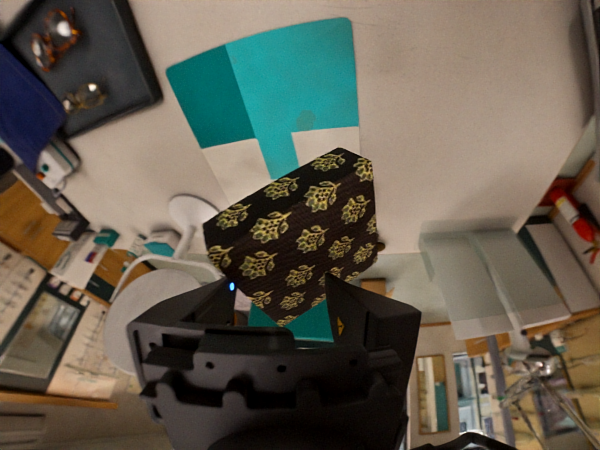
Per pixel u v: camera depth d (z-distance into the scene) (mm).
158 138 288
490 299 254
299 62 201
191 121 264
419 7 140
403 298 2470
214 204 395
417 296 2404
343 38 177
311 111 245
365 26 165
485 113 205
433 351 3012
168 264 2513
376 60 191
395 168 294
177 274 351
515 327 438
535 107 178
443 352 2950
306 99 234
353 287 111
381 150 276
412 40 167
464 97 199
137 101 232
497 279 273
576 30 102
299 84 221
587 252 725
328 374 52
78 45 159
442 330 3208
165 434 2335
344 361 52
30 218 1093
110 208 452
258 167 319
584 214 739
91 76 195
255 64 205
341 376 52
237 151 299
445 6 133
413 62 184
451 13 136
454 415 2215
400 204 345
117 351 225
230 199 378
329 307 132
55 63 170
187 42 184
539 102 171
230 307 121
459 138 240
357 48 184
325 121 254
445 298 279
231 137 282
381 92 217
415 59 181
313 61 199
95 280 1717
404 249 440
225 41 186
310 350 53
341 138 269
